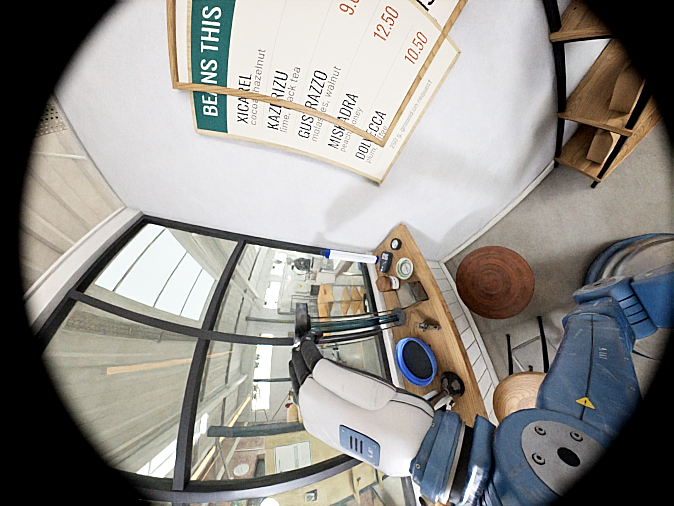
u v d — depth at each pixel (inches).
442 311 12.81
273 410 101.72
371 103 9.54
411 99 9.17
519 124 9.39
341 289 153.13
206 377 52.96
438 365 10.64
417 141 13.34
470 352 21.53
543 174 15.54
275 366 150.43
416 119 10.81
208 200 14.29
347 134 11.85
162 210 12.21
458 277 19.77
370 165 15.05
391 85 8.18
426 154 14.74
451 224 28.12
